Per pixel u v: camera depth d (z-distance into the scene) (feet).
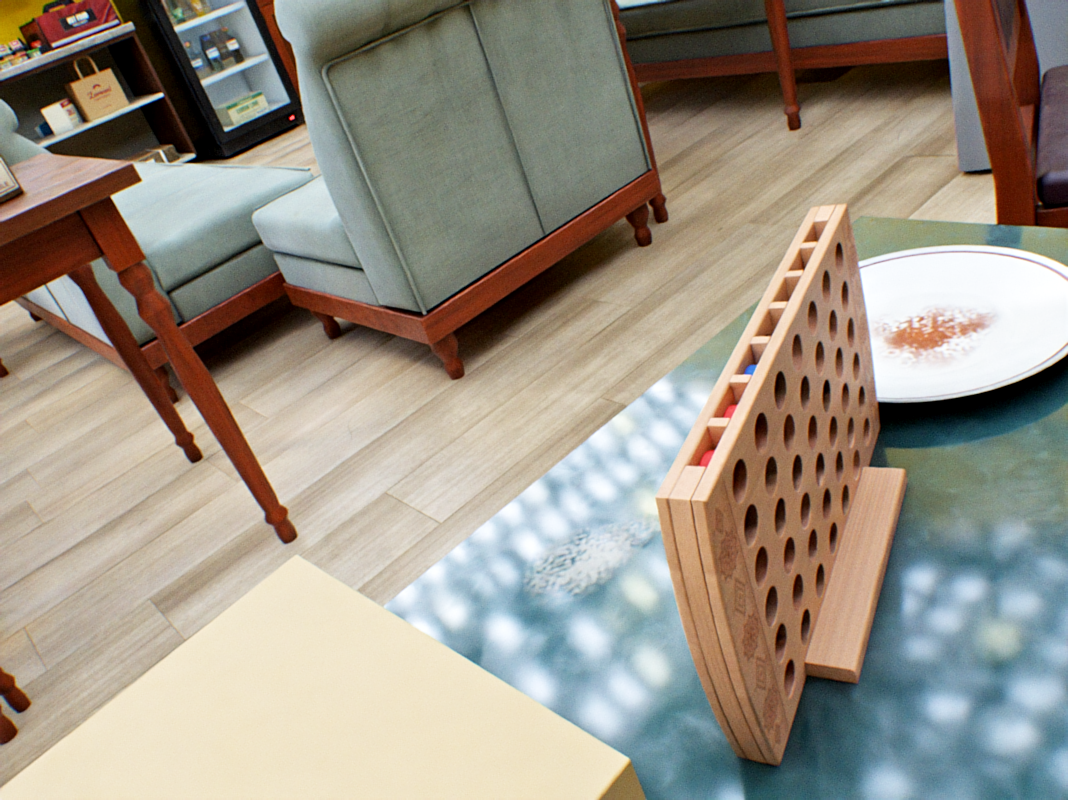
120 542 6.382
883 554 1.976
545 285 7.872
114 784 1.562
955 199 6.809
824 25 9.062
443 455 6.003
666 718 1.838
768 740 1.613
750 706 1.544
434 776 1.364
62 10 16.314
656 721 1.839
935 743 1.614
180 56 17.208
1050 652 1.694
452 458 5.935
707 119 10.488
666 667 1.948
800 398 1.842
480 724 1.421
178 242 7.868
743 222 7.683
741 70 10.057
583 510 2.499
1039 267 2.688
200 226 7.972
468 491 5.551
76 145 18.199
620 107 7.238
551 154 6.905
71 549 6.521
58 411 9.041
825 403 1.973
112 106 17.146
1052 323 2.466
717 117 10.432
